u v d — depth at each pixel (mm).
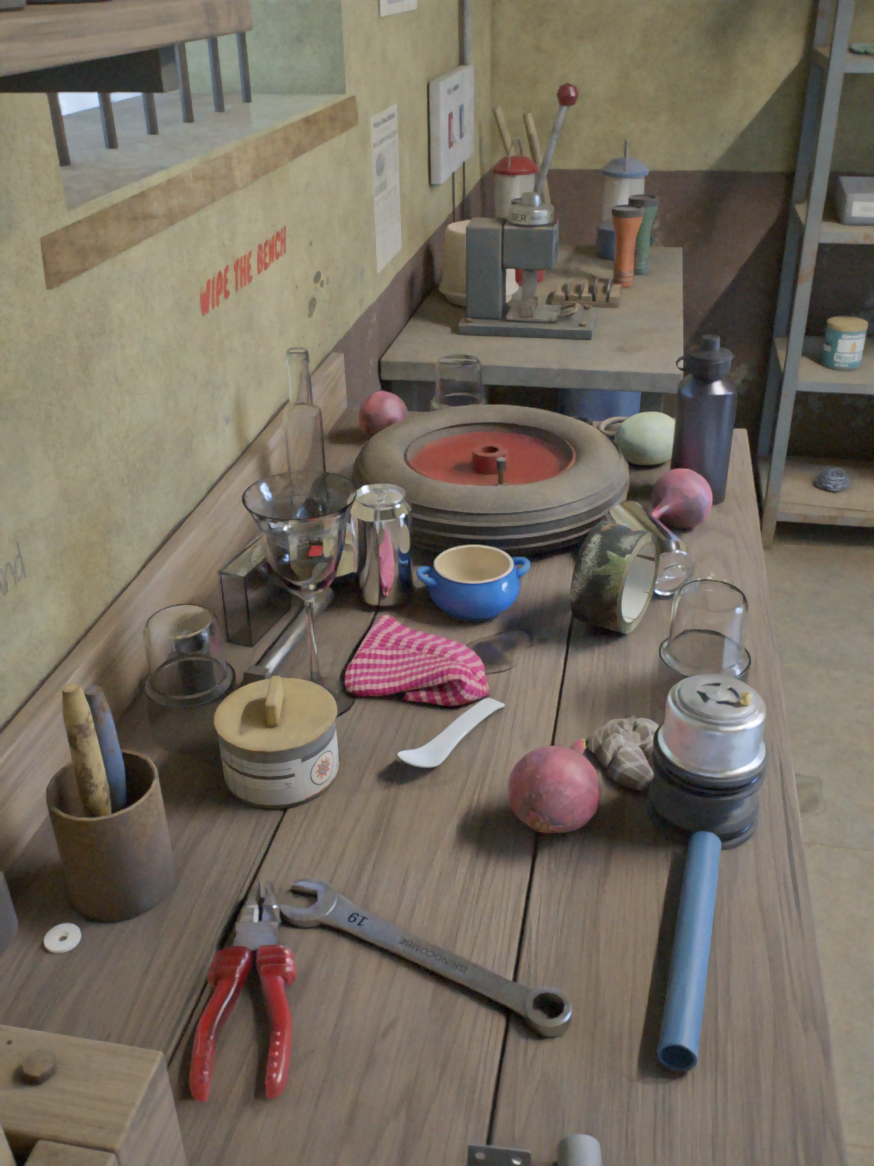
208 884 847
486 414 1484
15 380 862
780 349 3088
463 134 2507
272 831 899
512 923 807
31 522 901
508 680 1078
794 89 2904
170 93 1732
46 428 912
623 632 1132
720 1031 723
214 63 1478
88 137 1309
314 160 1557
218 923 813
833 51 2481
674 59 2924
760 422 3338
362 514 1146
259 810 920
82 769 766
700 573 1256
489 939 795
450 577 1229
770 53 2874
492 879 846
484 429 1481
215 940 799
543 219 2035
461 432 1477
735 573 1254
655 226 3141
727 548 1307
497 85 3040
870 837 2096
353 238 1789
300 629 1135
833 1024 1734
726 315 3224
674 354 2004
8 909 498
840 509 3054
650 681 1072
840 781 2239
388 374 2024
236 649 1136
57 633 956
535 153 2837
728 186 3052
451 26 2439
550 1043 718
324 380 1608
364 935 791
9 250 840
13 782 861
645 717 1022
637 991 752
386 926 797
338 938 798
